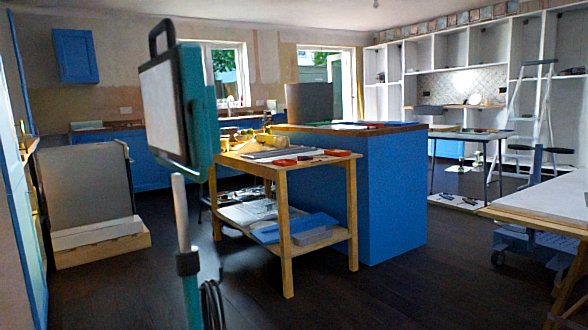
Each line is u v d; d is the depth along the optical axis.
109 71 4.726
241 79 5.955
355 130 2.319
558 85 4.706
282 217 1.973
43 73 4.339
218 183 5.175
